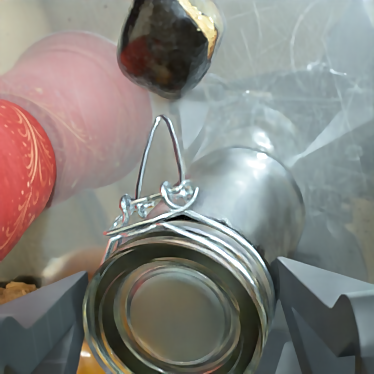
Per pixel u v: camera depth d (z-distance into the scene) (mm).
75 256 305
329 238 278
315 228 278
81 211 299
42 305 189
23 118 281
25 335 168
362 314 151
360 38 255
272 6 259
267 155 275
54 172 294
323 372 191
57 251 307
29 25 282
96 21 275
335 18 255
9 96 292
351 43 256
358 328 149
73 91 285
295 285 202
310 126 268
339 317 162
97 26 276
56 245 306
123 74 265
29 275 313
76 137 290
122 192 292
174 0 241
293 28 260
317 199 275
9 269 315
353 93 261
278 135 272
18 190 255
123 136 286
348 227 275
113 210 295
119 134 286
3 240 245
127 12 250
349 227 275
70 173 295
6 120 271
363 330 149
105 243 300
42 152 281
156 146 284
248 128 273
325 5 255
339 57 259
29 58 286
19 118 279
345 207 273
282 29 261
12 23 283
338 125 265
